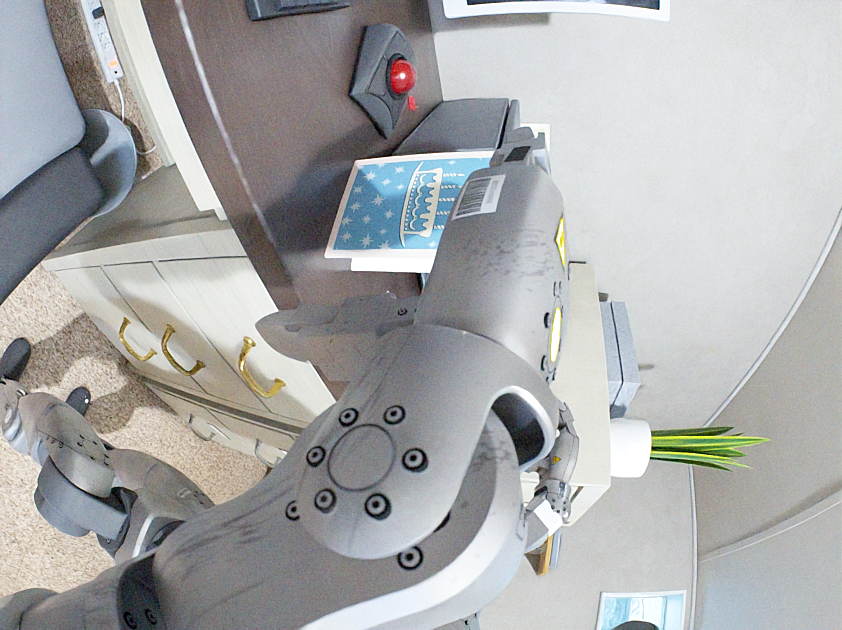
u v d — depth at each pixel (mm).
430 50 584
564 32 562
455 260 101
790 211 618
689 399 1299
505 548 55
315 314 139
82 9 420
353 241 329
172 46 147
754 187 632
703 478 1310
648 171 730
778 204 626
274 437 779
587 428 615
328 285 345
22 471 464
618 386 777
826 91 355
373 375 80
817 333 673
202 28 149
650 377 1265
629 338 846
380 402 71
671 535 1261
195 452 1119
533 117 730
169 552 54
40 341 567
